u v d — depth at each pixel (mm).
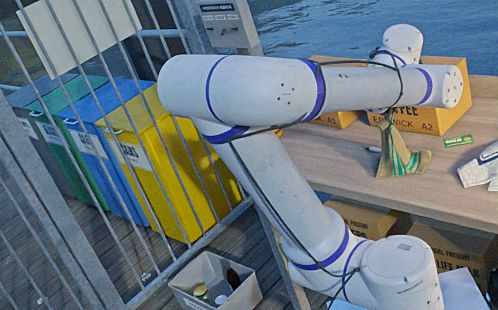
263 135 1109
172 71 1047
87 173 3711
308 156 2037
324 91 999
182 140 2910
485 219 1496
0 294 3488
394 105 1237
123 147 3084
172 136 2983
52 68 2379
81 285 2613
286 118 967
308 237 1280
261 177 1147
